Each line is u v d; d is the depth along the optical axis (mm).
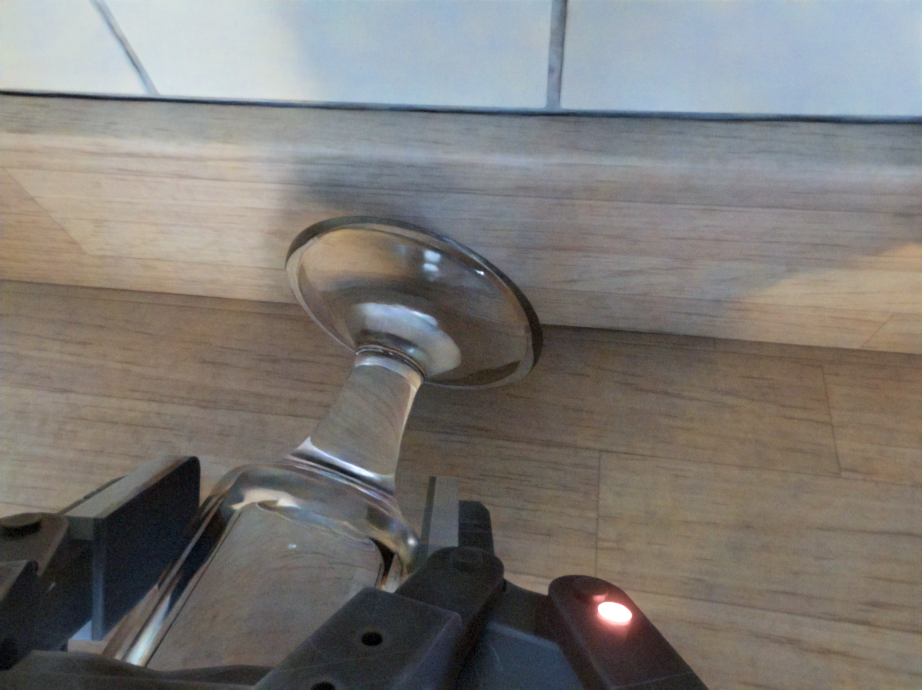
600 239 169
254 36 148
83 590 99
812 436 185
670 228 161
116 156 170
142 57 159
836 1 122
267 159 162
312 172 163
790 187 144
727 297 183
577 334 209
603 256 175
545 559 173
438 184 160
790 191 145
